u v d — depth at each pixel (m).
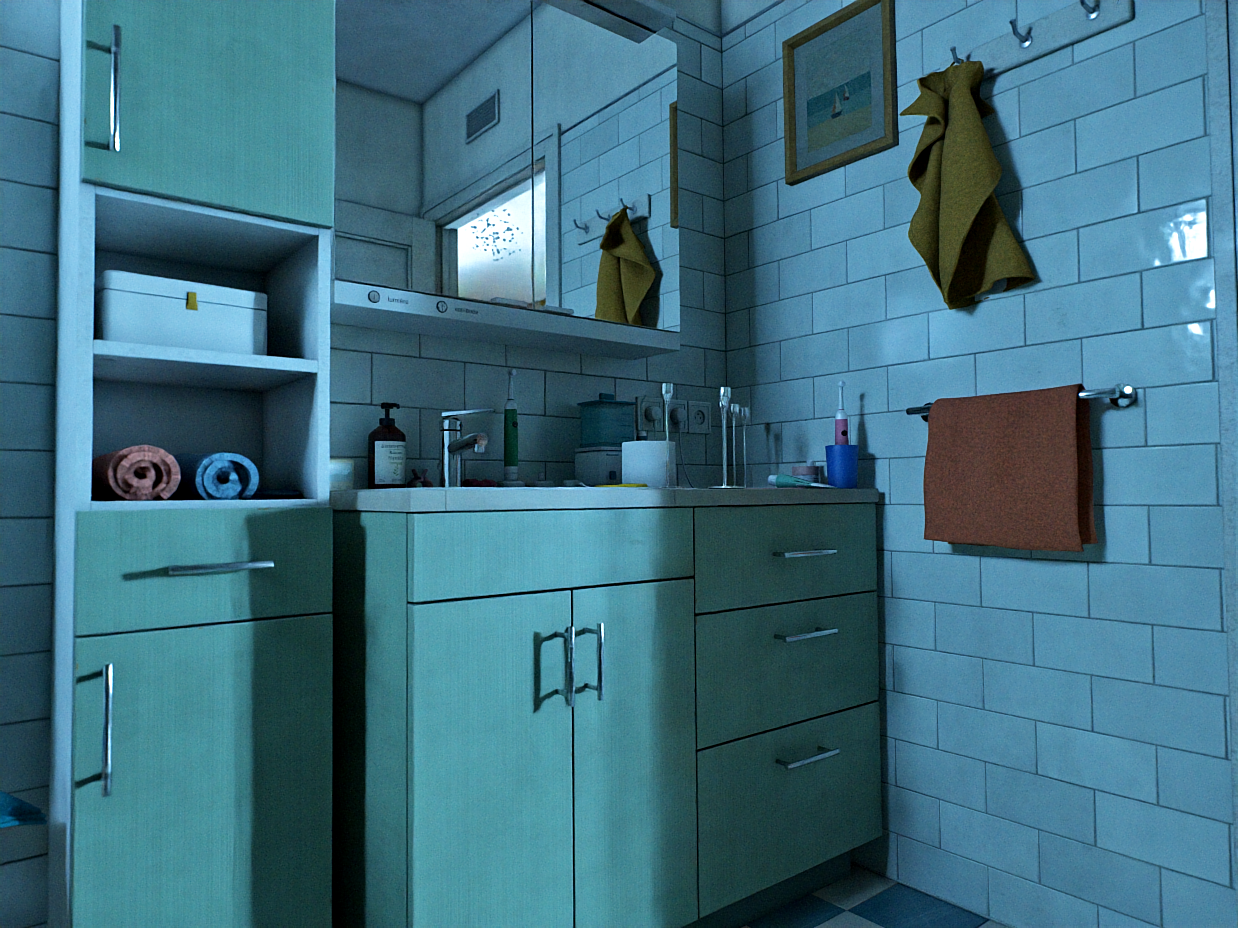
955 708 1.705
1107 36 1.497
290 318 1.354
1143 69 1.450
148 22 1.100
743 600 1.551
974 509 1.583
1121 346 1.471
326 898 1.208
